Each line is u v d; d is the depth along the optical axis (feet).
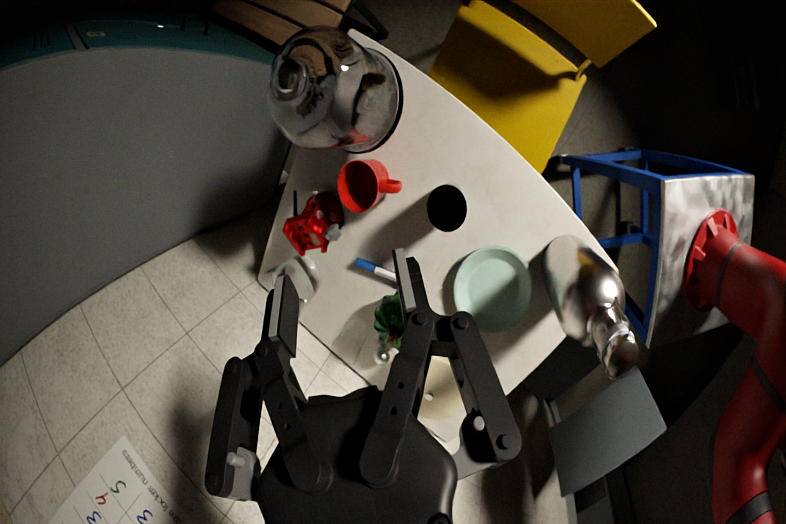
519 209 1.546
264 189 3.043
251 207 2.986
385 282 2.004
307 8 2.279
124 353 1.252
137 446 1.000
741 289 0.604
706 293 0.972
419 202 1.729
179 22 1.679
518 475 2.619
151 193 1.496
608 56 1.253
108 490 0.701
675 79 2.062
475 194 1.603
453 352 0.406
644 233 2.591
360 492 0.273
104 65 0.672
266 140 2.546
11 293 0.448
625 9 0.797
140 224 1.511
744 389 0.408
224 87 1.641
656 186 1.145
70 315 1.024
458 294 1.800
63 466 0.537
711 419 2.410
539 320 1.735
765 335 0.330
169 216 1.796
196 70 1.314
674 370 3.452
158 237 1.769
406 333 0.386
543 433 3.475
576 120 3.005
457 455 0.302
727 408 0.513
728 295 0.728
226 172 2.241
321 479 0.268
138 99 1.015
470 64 2.078
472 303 1.829
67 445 0.627
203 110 1.583
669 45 1.900
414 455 0.292
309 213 1.620
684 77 1.956
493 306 1.789
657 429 1.504
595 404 2.316
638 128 2.649
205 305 1.947
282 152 2.954
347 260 2.038
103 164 0.976
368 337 2.228
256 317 2.207
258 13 2.411
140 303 1.539
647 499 3.062
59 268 0.852
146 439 1.068
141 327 1.449
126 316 1.398
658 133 2.518
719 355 2.772
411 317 0.400
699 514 1.615
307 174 1.897
